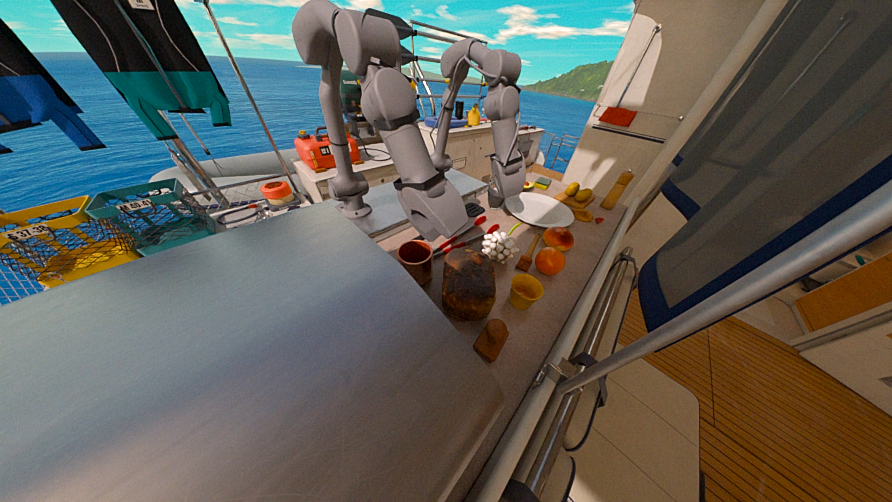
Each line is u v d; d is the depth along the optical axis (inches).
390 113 10.76
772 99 10.09
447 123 27.97
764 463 35.35
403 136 11.58
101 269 34.61
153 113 33.93
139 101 32.22
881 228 2.64
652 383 28.96
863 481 33.33
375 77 9.97
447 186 14.14
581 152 83.62
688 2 49.63
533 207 32.28
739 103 12.00
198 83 35.88
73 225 30.17
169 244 39.92
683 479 21.52
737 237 4.94
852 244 2.88
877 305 45.57
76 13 24.50
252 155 98.15
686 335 5.21
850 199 3.18
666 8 52.56
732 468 34.76
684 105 58.61
